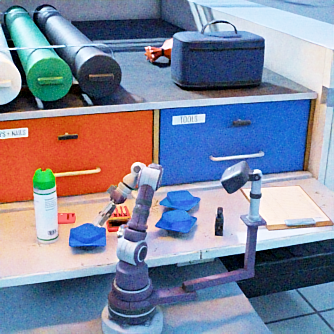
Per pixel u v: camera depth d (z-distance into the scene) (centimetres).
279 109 216.0
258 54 216.9
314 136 223.3
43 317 166.8
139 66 252.1
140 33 333.4
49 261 163.9
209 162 215.2
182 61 212.8
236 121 209.2
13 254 166.8
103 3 377.5
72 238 170.7
